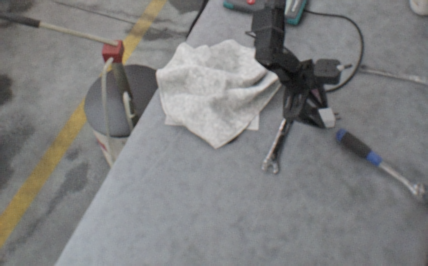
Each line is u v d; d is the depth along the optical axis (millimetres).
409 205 1033
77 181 2089
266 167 1093
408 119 1160
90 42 2596
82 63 2506
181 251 998
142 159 1132
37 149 2202
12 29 2697
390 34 1330
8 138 2250
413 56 1278
